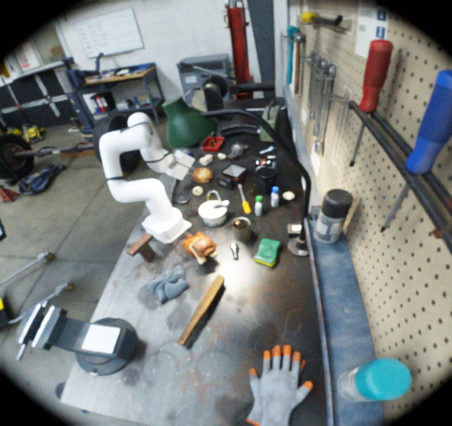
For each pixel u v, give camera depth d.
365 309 0.464
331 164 0.719
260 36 3.309
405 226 0.329
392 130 0.313
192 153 1.429
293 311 0.729
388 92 0.352
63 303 1.780
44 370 1.403
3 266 2.115
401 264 0.338
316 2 0.697
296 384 0.564
